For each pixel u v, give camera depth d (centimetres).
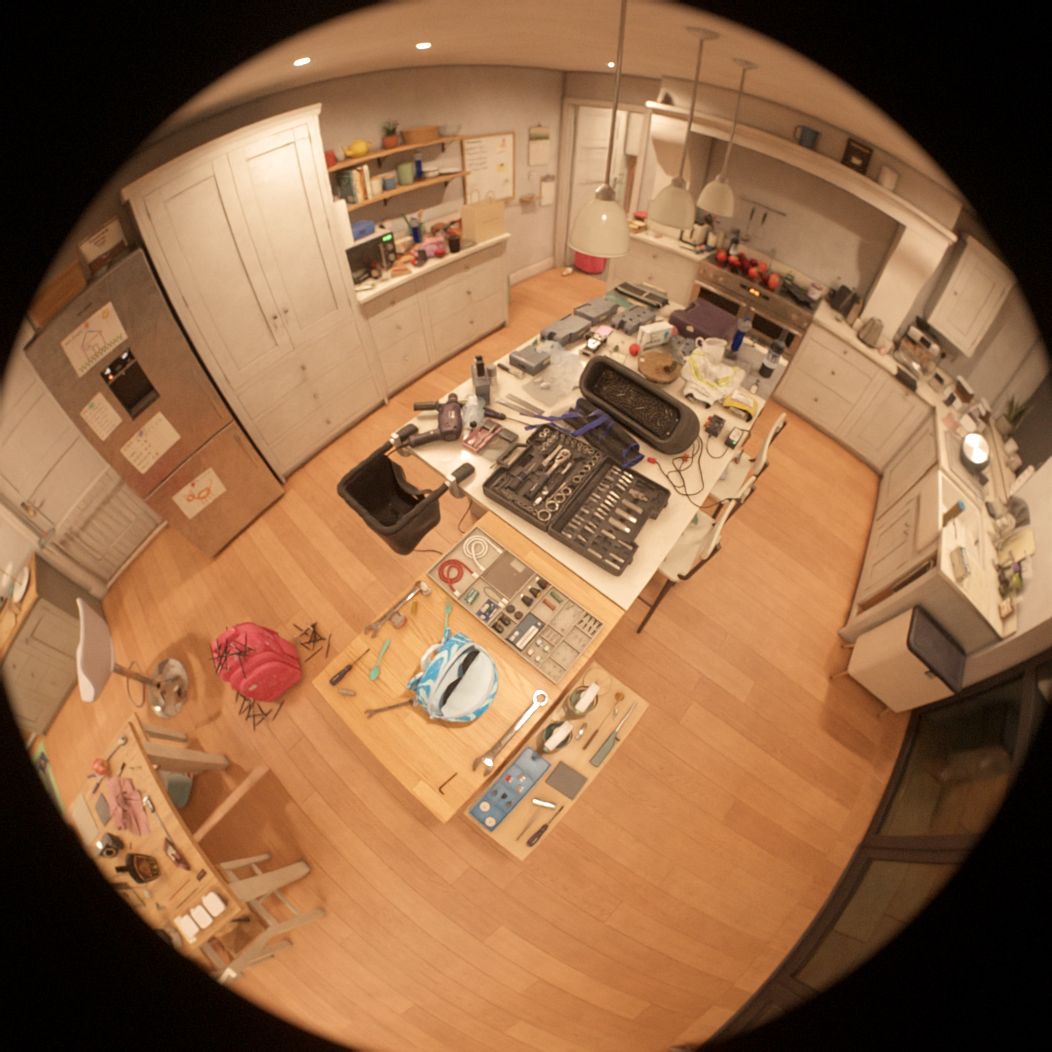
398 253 241.3
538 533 132.0
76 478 156.5
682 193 95.8
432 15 47.1
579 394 167.2
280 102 115.5
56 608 136.3
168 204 90.5
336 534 235.2
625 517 132.4
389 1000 99.9
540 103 240.5
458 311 291.0
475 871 145.9
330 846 146.2
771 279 243.6
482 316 315.5
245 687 154.7
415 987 107.1
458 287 274.3
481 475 143.8
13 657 103.2
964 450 154.2
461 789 92.8
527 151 278.5
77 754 135.8
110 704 162.7
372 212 227.3
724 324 187.5
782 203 220.9
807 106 99.8
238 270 144.6
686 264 275.4
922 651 130.0
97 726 152.0
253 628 163.3
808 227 221.1
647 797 164.9
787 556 232.7
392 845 150.1
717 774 168.9
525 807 101.4
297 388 220.1
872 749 165.9
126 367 116.2
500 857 150.1
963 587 120.6
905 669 140.8
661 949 120.9
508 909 136.0
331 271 188.0
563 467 144.2
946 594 130.3
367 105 156.7
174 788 134.6
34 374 97.5
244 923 86.6
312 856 141.9
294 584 217.2
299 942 112.4
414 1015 95.7
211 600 208.6
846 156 129.5
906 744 159.4
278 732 173.6
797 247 241.0
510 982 112.8
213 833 137.6
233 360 174.2
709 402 163.4
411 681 86.1
